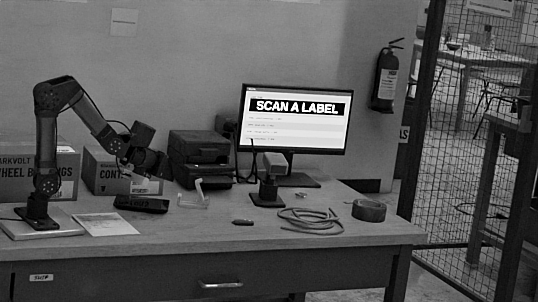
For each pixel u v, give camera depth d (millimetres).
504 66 9233
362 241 3130
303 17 3728
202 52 3599
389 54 6541
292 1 3693
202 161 3496
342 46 6519
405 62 6744
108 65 3469
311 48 3773
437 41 5210
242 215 3192
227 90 3674
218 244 2925
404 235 3190
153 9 3486
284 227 3091
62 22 3368
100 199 3191
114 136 2875
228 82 3668
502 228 5544
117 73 3489
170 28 3528
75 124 3472
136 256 2867
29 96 3383
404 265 3257
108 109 3507
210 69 3627
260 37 3677
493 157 5445
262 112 3552
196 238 2923
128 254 2817
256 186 3545
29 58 3353
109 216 3026
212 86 3646
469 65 9048
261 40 3681
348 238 3105
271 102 3552
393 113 6582
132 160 2915
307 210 3296
